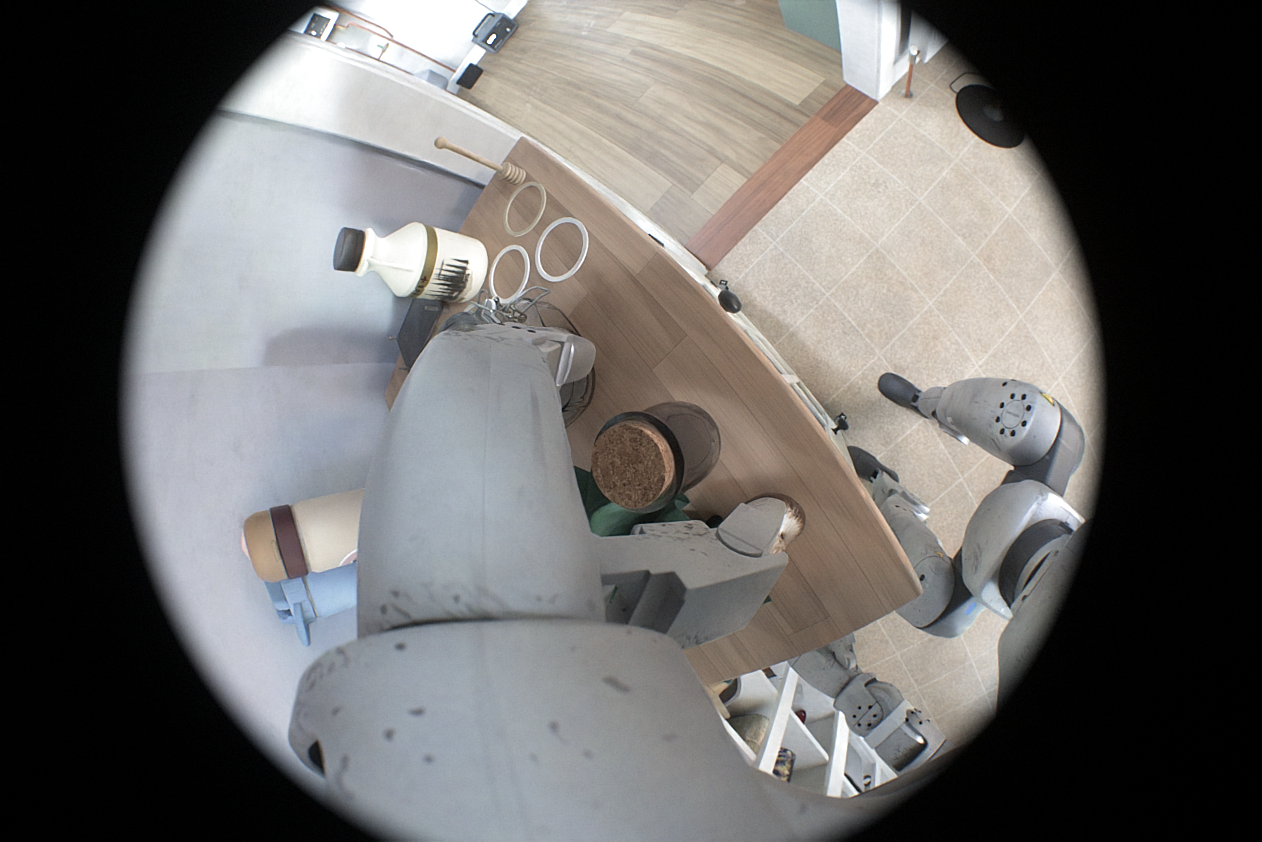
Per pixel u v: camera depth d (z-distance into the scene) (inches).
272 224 10.53
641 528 3.13
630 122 45.80
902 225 28.25
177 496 8.04
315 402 17.55
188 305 9.11
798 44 29.30
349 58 7.18
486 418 2.15
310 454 15.53
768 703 26.85
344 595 10.64
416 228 11.20
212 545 8.57
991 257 22.31
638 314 10.48
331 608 10.09
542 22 54.91
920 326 28.80
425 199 15.83
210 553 8.29
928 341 28.42
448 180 15.75
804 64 29.84
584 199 11.24
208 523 8.90
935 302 27.41
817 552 7.98
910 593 6.42
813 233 34.48
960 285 25.29
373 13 39.40
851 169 30.35
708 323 9.34
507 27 58.07
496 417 2.19
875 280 31.20
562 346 6.05
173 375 10.02
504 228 13.55
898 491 21.49
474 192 17.46
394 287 11.77
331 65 6.68
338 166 10.98
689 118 40.61
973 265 23.91
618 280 10.76
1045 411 7.11
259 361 15.13
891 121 25.78
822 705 30.40
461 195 17.09
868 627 32.31
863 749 25.94
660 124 43.16
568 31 50.85
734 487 9.24
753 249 38.79
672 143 42.61
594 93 48.86
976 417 11.28
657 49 41.18
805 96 31.15
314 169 10.21
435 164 13.90
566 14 50.76
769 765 18.35
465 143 13.90
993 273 22.50
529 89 57.64
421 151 12.82
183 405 10.08
